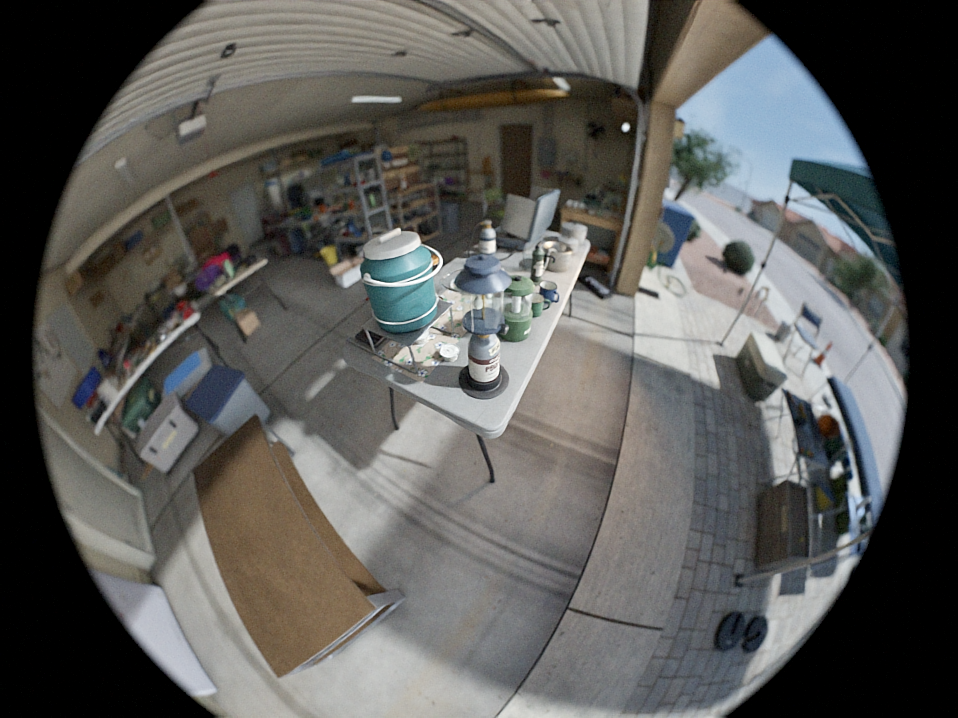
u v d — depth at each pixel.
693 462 1.189
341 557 0.862
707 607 0.527
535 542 1.042
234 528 0.657
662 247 2.429
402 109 4.506
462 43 0.904
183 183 2.064
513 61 1.220
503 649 0.654
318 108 2.653
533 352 0.947
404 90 2.933
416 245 0.695
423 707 0.401
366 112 4.012
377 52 0.872
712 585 0.610
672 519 0.979
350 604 0.545
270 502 0.783
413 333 0.823
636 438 1.388
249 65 0.429
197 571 0.636
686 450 1.259
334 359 2.038
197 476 0.788
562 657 0.582
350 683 0.451
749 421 1.277
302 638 0.403
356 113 3.862
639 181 1.779
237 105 1.181
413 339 0.801
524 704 0.405
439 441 1.490
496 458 1.397
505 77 1.622
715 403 1.467
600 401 1.619
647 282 2.807
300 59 0.635
